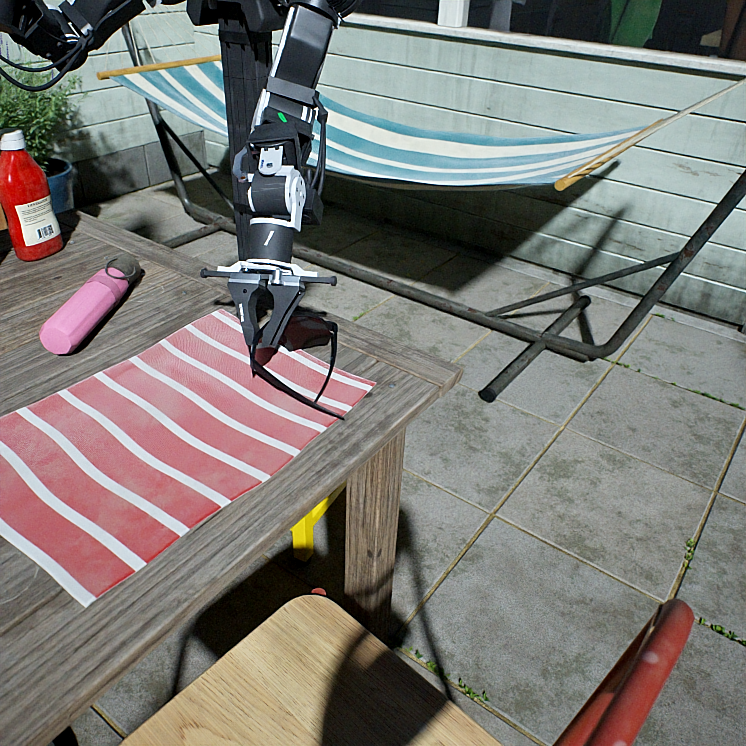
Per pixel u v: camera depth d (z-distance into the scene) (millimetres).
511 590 1480
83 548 607
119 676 524
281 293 811
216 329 938
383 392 830
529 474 1797
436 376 864
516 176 2107
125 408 781
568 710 1255
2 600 560
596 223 2626
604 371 2237
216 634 1362
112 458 709
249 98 1093
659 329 2488
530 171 2160
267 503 665
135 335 923
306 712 777
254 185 807
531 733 1219
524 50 2495
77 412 771
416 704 789
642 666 424
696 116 2253
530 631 1395
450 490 1737
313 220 904
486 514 1669
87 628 541
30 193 1052
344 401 806
